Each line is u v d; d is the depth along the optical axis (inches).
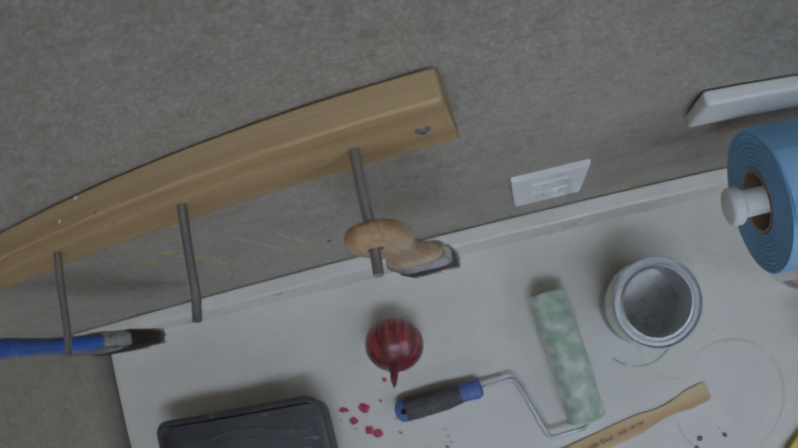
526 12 8.24
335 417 31.72
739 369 28.41
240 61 7.73
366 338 29.35
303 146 9.97
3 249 10.85
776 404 27.96
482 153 15.49
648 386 29.17
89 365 32.68
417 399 30.03
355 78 9.30
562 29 9.02
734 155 15.15
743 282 28.59
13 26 4.87
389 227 10.33
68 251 12.09
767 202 13.60
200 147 10.02
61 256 11.89
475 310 30.78
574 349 28.05
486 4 7.79
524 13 8.26
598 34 9.43
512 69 10.33
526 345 30.28
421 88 9.41
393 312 31.47
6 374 25.20
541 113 13.17
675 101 14.08
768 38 10.48
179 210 11.22
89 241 11.86
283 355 32.36
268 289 28.50
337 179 14.82
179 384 33.40
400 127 10.20
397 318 29.39
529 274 30.42
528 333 30.29
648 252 29.49
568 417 28.44
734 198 13.61
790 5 8.88
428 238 27.45
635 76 11.81
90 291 20.43
